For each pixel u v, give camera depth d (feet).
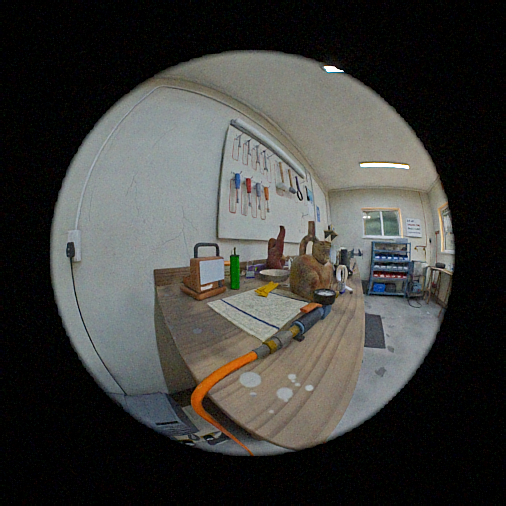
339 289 1.160
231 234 2.222
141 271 1.272
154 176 1.262
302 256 1.178
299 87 1.164
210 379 0.275
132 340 0.990
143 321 1.210
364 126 1.679
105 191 0.719
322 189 7.737
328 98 1.235
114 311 0.879
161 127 1.029
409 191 3.319
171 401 0.517
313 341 0.547
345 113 1.589
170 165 1.401
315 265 1.064
